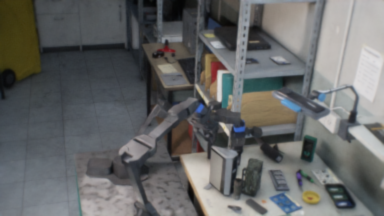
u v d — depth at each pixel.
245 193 2.086
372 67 1.931
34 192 3.273
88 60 5.536
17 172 3.479
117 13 5.672
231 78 2.570
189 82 3.180
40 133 3.995
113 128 4.112
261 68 2.369
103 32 5.737
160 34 3.911
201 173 2.236
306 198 2.083
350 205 2.020
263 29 2.946
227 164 1.994
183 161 2.324
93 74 5.168
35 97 4.610
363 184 2.072
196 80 3.024
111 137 3.974
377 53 1.893
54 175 3.460
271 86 2.648
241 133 2.084
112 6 5.617
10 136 3.936
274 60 2.456
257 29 2.956
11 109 4.369
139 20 4.751
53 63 5.417
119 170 2.190
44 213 3.079
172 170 2.299
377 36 1.885
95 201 2.067
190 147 3.495
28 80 4.968
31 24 4.865
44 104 4.482
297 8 2.499
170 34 4.030
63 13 5.515
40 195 3.246
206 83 2.904
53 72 5.182
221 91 2.690
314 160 2.369
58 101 4.548
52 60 5.500
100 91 4.782
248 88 2.615
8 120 4.180
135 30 5.456
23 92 4.703
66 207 3.141
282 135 2.824
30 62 5.030
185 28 3.771
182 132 3.691
